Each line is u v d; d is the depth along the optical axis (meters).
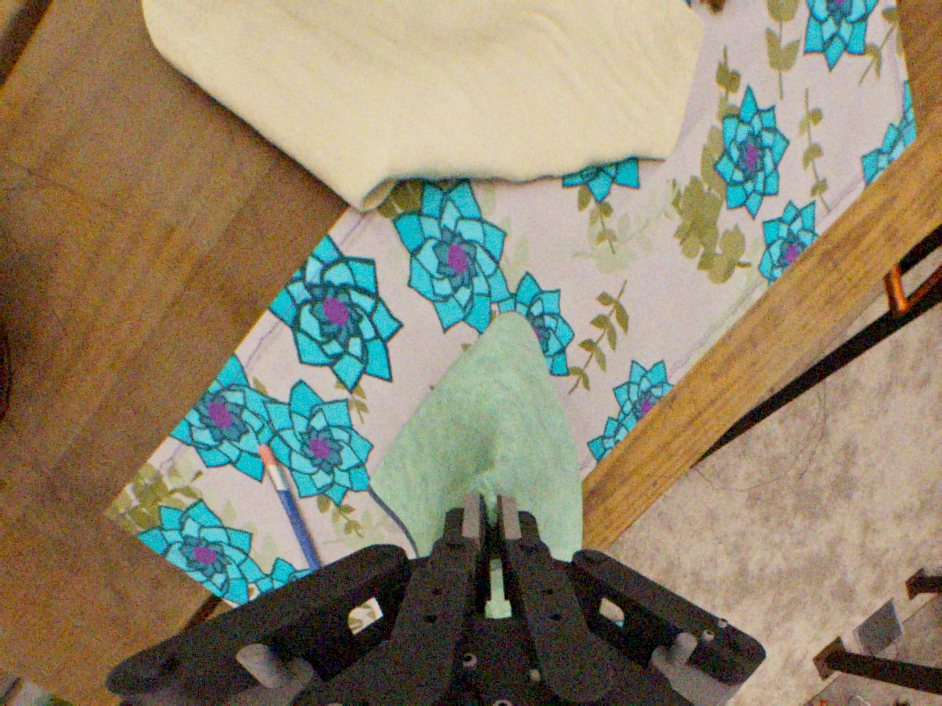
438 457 0.165
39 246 0.151
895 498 1.099
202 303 0.167
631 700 0.059
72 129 0.142
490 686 0.057
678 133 0.174
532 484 0.143
